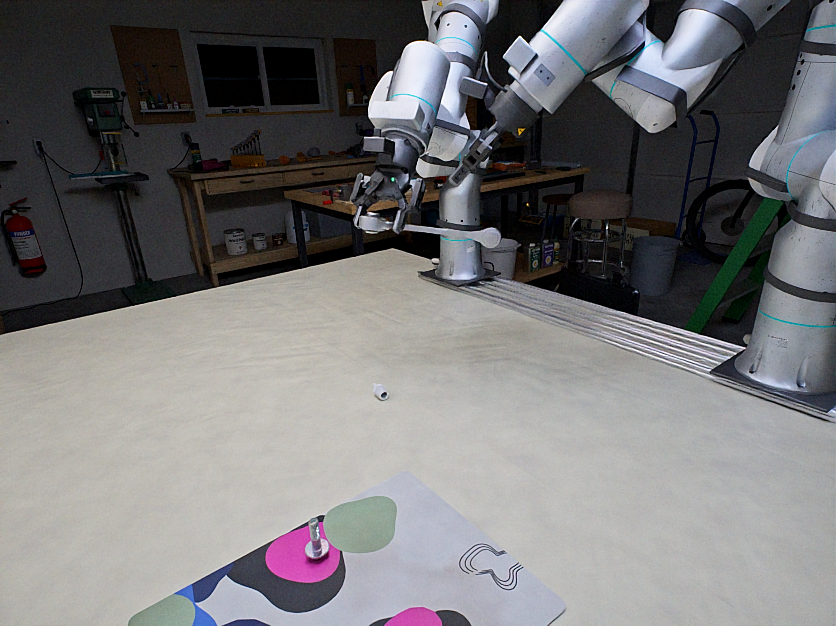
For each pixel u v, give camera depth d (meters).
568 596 0.599
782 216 3.824
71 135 3.903
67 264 4.103
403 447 0.867
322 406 0.998
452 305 1.472
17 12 3.570
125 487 0.807
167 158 4.312
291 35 4.639
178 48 4.135
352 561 0.652
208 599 0.613
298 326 1.374
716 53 0.777
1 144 3.693
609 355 1.147
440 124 1.097
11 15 3.557
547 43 0.777
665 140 4.946
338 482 0.793
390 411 0.971
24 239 3.767
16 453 0.905
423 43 0.987
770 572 0.623
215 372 1.149
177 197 4.435
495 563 0.640
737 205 4.606
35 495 0.802
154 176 4.291
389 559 0.652
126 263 4.342
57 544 0.709
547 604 0.587
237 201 4.740
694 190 4.853
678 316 3.319
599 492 0.752
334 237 4.806
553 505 0.731
